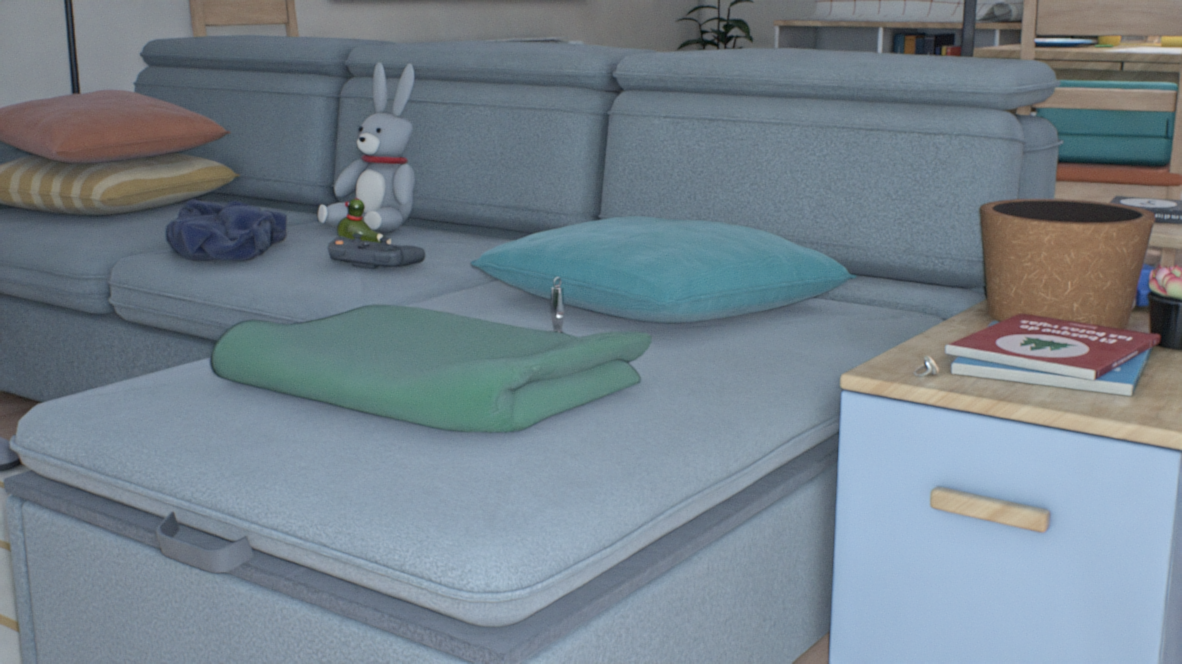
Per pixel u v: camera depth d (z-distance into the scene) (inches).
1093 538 60.49
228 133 118.43
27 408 118.79
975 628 64.67
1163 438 57.57
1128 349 66.46
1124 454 58.97
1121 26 128.78
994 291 76.17
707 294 73.87
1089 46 154.12
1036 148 89.24
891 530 66.27
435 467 55.52
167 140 114.71
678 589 57.50
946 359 68.52
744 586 62.64
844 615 68.74
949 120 86.47
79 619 63.78
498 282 91.81
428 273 94.54
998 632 64.02
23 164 115.41
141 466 58.90
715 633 60.88
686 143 97.40
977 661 64.94
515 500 52.18
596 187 104.05
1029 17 131.58
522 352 64.69
